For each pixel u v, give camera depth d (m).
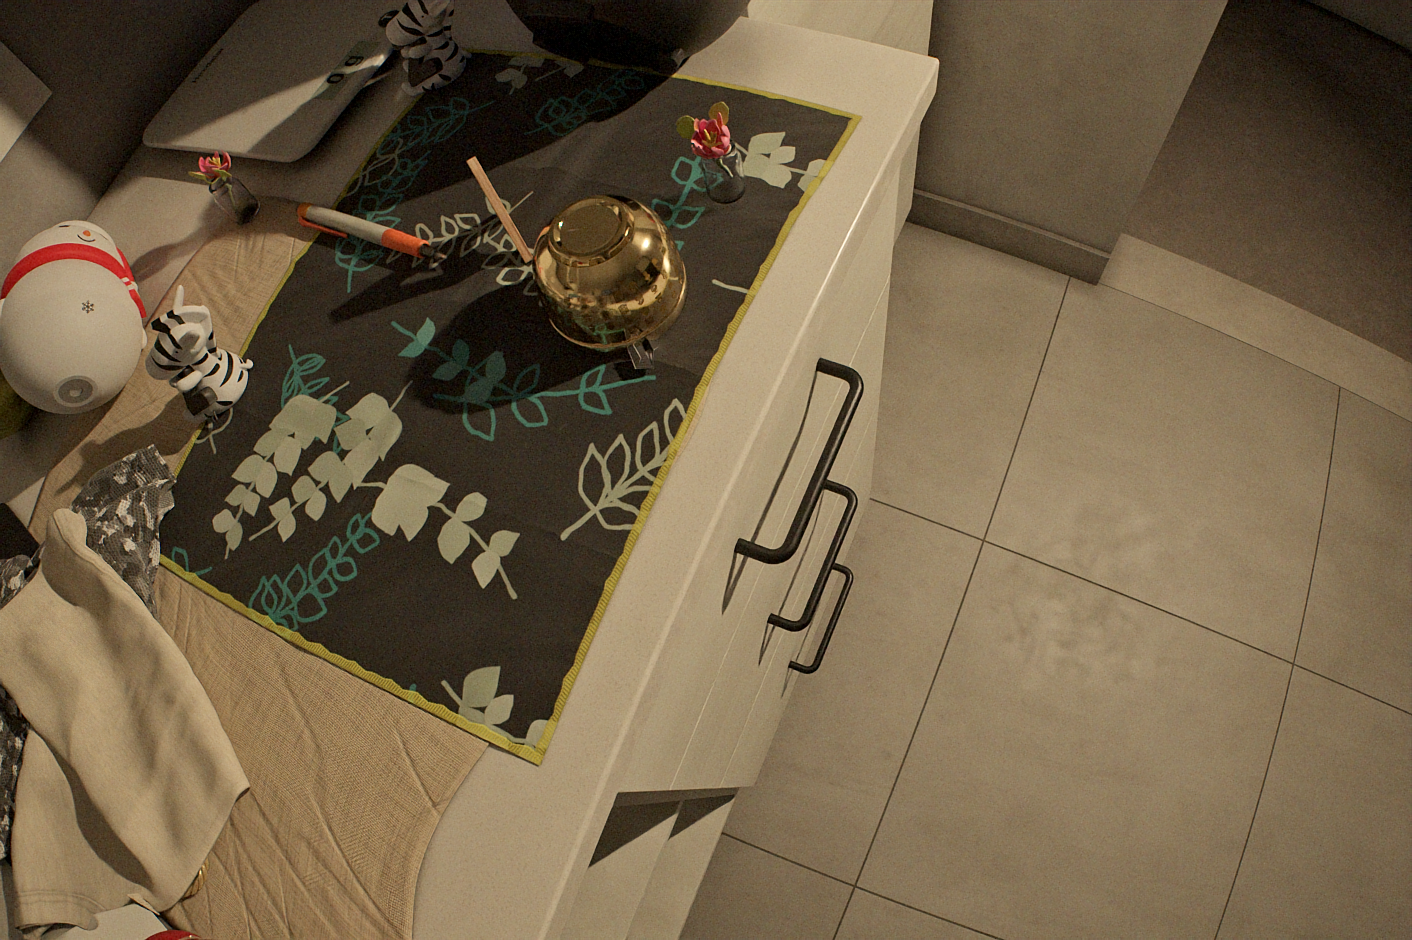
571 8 0.326
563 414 0.363
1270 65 1.551
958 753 1.204
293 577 0.349
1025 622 1.248
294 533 0.355
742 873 1.171
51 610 0.330
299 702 0.336
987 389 1.344
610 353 0.367
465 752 0.328
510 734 0.329
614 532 0.348
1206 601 1.247
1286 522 1.274
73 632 0.334
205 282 0.399
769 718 0.987
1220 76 1.536
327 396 0.373
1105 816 1.173
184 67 0.448
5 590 0.338
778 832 1.184
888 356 1.363
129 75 0.406
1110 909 1.140
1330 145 1.486
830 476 0.750
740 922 1.154
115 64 0.390
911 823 1.182
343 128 0.425
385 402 0.370
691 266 0.381
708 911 1.159
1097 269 1.345
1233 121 1.499
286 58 0.427
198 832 0.311
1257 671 1.217
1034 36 0.936
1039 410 1.332
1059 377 1.347
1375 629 1.225
